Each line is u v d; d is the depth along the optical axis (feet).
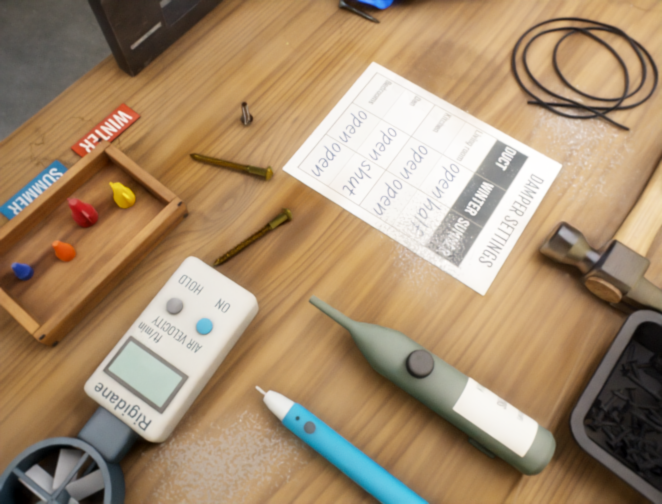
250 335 1.267
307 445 1.172
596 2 1.704
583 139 1.498
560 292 1.320
